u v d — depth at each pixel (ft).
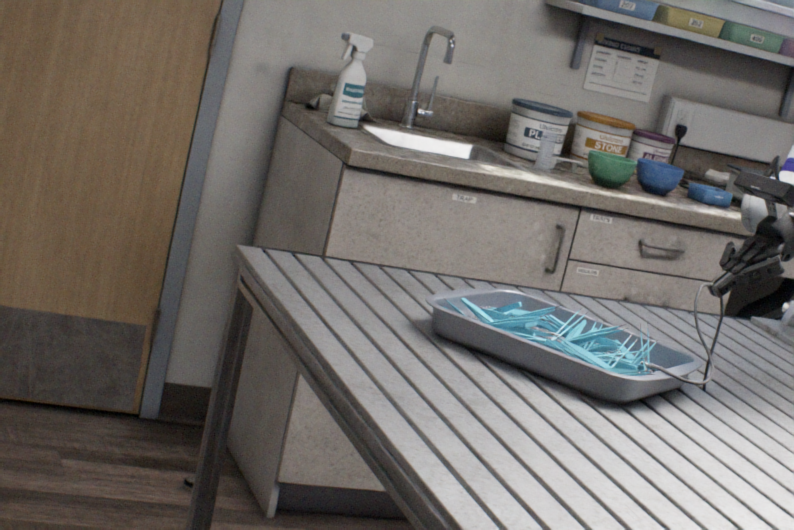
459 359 6.805
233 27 12.005
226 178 12.351
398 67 12.748
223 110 12.192
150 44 11.753
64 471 10.905
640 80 13.760
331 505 11.565
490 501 5.069
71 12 11.410
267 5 12.121
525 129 12.409
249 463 11.745
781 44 13.685
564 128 12.520
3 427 11.400
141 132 11.905
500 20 13.033
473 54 13.009
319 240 10.900
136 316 12.276
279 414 11.186
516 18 13.092
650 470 5.866
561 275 11.607
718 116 14.050
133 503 10.699
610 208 11.562
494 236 11.277
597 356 6.998
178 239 12.262
